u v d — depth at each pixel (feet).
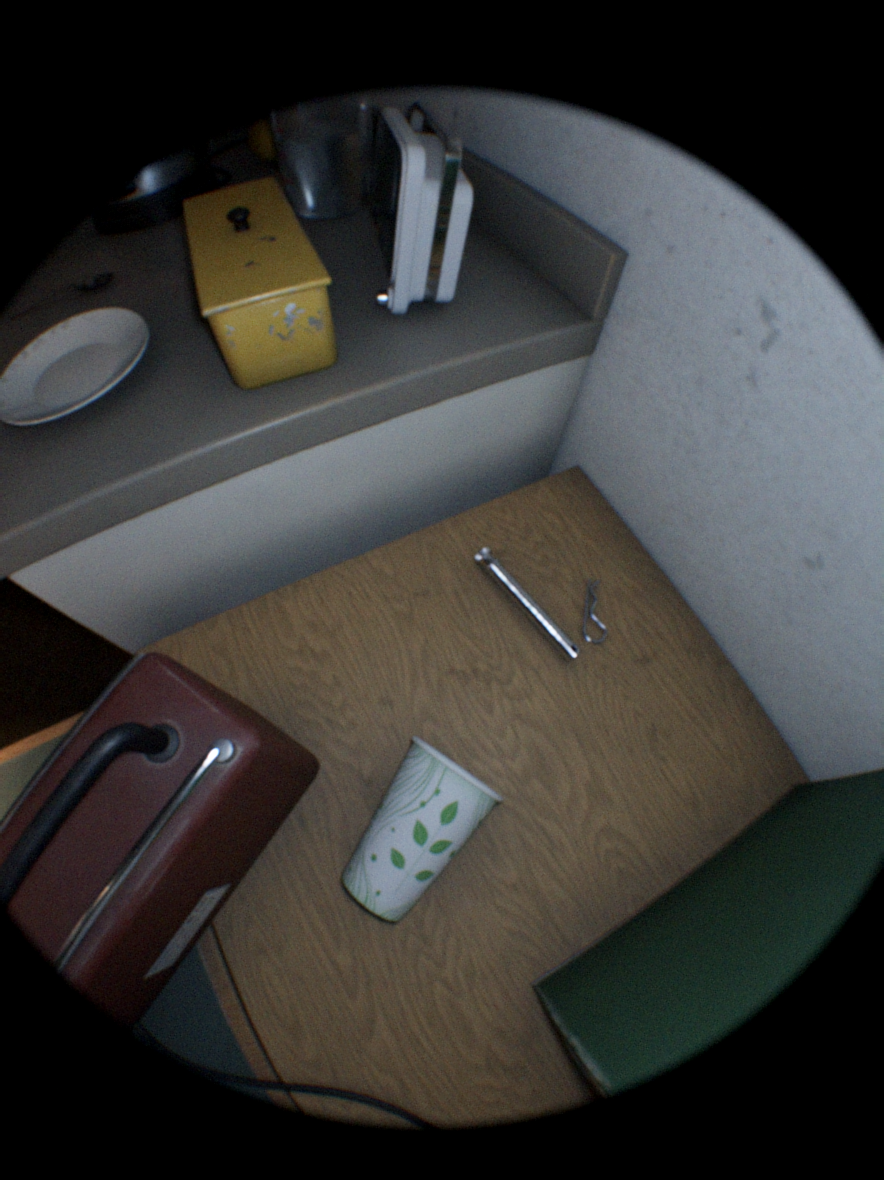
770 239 0.727
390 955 1.031
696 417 1.124
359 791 1.193
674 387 1.145
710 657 1.357
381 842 0.973
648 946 0.875
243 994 0.982
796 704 1.179
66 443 1.017
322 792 1.190
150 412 1.054
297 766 0.975
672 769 1.219
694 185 0.801
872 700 0.944
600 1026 0.693
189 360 1.135
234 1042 0.929
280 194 1.096
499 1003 0.986
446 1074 0.914
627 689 1.314
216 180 1.613
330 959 1.024
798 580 1.038
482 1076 0.911
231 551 1.360
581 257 1.129
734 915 0.789
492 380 1.243
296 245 0.961
